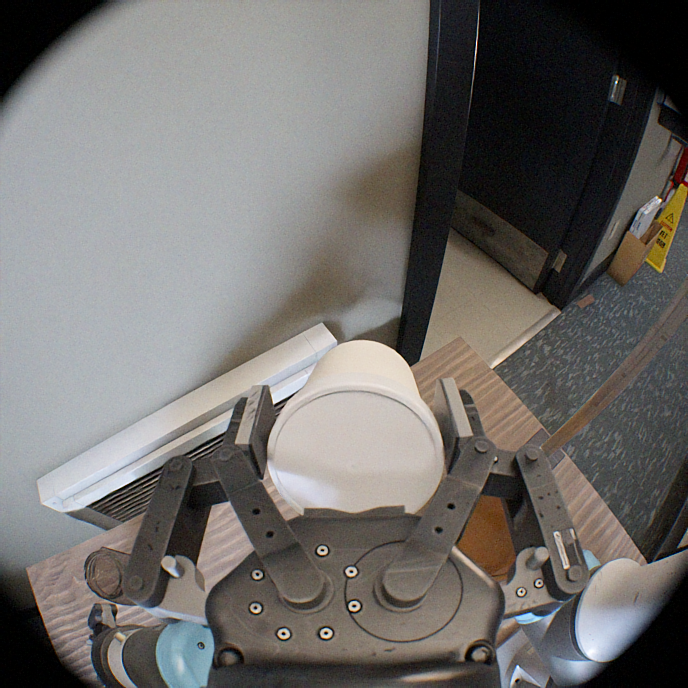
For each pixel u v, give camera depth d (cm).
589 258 133.7
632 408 128.6
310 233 46.6
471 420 13.8
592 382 138.3
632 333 153.1
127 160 26.7
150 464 50.8
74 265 30.1
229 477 11.7
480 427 13.5
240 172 34.8
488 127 138.0
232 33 22.8
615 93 78.8
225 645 7.1
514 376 142.8
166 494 11.0
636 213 155.0
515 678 26.5
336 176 42.0
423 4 27.6
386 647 6.8
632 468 112.8
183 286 40.9
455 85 37.4
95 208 27.8
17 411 35.2
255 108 30.2
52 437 42.0
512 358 148.0
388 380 14.5
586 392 135.7
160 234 34.4
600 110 86.3
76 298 32.6
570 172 115.1
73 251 29.1
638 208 151.3
